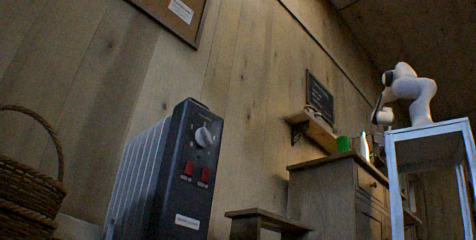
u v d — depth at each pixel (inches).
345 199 57.58
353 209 55.38
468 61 148.33
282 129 78.48
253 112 71.52
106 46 47.70
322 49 113.75
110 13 49.76
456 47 142.88
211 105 62.07
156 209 27.61
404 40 148.15
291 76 89.56
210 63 65.24
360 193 59.55
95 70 45.21
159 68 54.82
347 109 116.08
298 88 90.72
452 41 140.46
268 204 66.64
